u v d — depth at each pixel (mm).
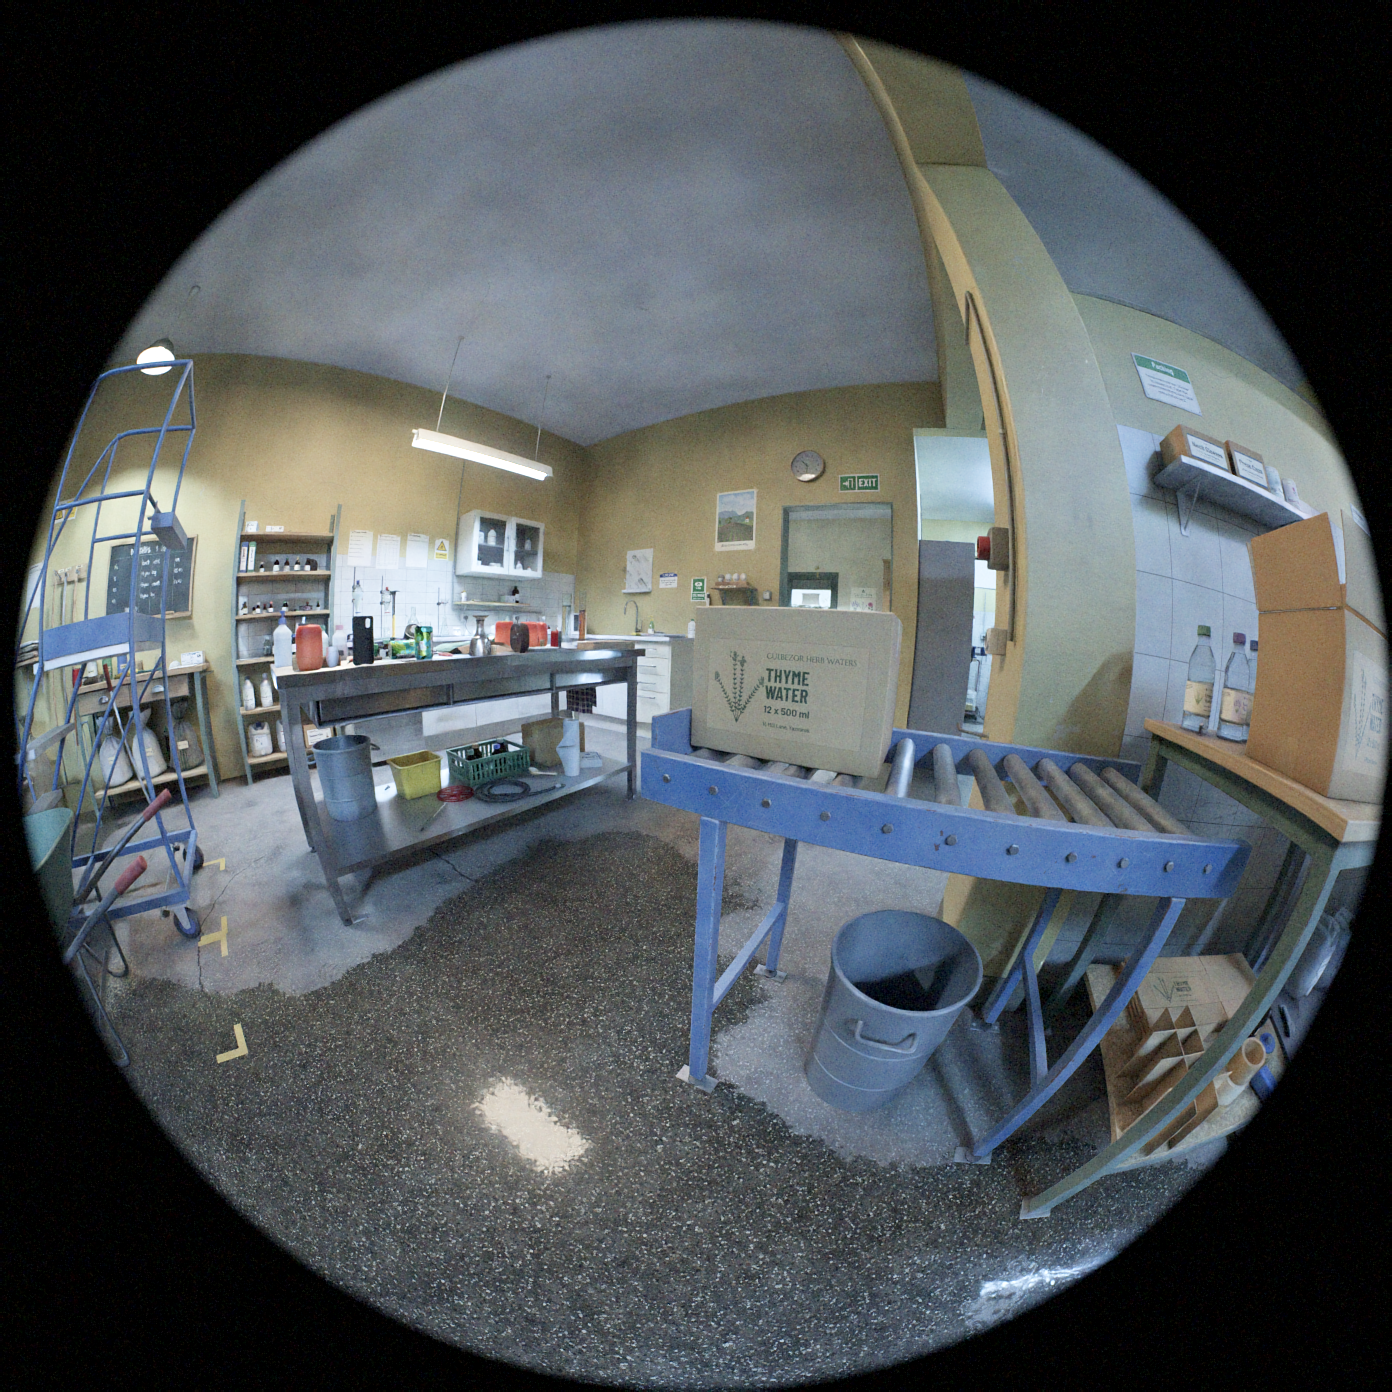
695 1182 412
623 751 3205
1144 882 256
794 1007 894
